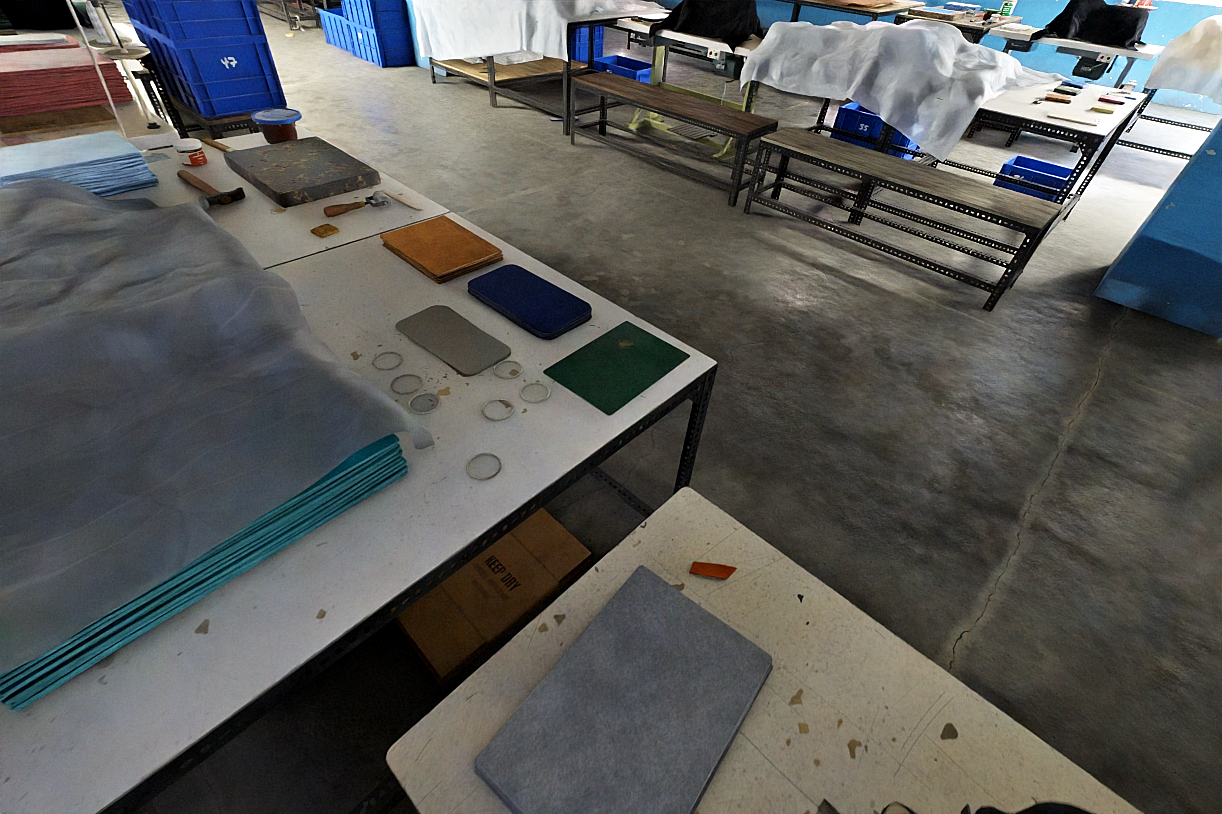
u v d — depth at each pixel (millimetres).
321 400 862
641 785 573
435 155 4013
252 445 797
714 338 2538
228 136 4026
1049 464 2068
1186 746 1381
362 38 5707
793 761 625
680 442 2037
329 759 1248
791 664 704
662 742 603
